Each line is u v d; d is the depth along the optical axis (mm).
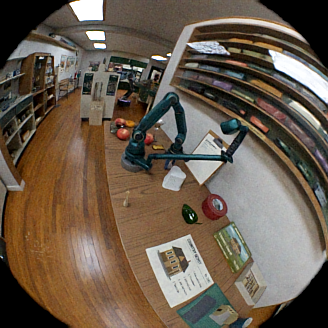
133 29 1478
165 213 509
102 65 1533
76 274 471
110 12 563
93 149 1677
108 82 1851
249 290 215
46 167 1068
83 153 1535
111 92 2044
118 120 884
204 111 734
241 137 352
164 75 1129
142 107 4208
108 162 617
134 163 615
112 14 655
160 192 592
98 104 1929
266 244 356
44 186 895
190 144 888
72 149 1498
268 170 409
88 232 838
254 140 466
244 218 512
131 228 405
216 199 599
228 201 616
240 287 237
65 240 659
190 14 630
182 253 381
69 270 463
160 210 513
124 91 6032
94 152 1639
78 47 2461
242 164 538
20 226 389
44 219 662
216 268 344
